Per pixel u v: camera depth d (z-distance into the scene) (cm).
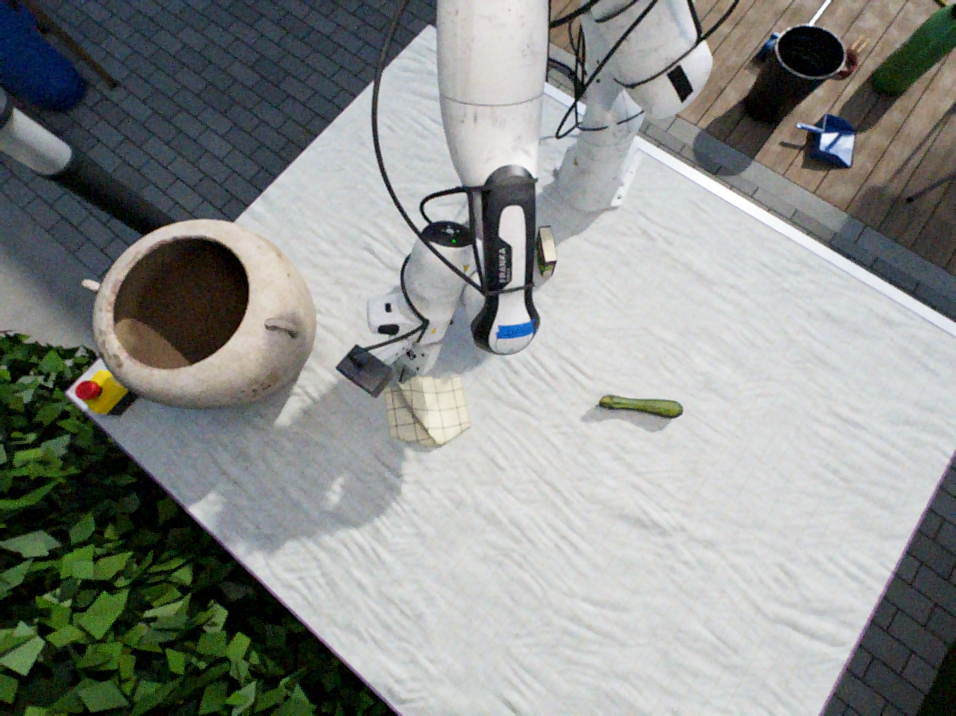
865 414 77.2
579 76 190.2
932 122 179.5
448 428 77.7
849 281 83.3
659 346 81.2
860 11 194.6
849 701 131.3
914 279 163.2
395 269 86.6
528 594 71.7
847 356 79.8
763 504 74.0
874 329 80.9
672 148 180.0
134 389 57.9
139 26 204.4
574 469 76.3
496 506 75.2
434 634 70.7
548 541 73.6
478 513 75.0
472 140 37.0
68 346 166.4
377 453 77.9
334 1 204.7
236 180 182.3
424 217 49.7
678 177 89.8
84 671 58.4
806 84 158.2
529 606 71.3
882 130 179.3
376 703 93.1
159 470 78.3
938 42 156.4
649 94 54.7
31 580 69.4
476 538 74.0
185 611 77.3
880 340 80.3
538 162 91.7
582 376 80.3
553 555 73.0
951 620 135.8
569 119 94.1
